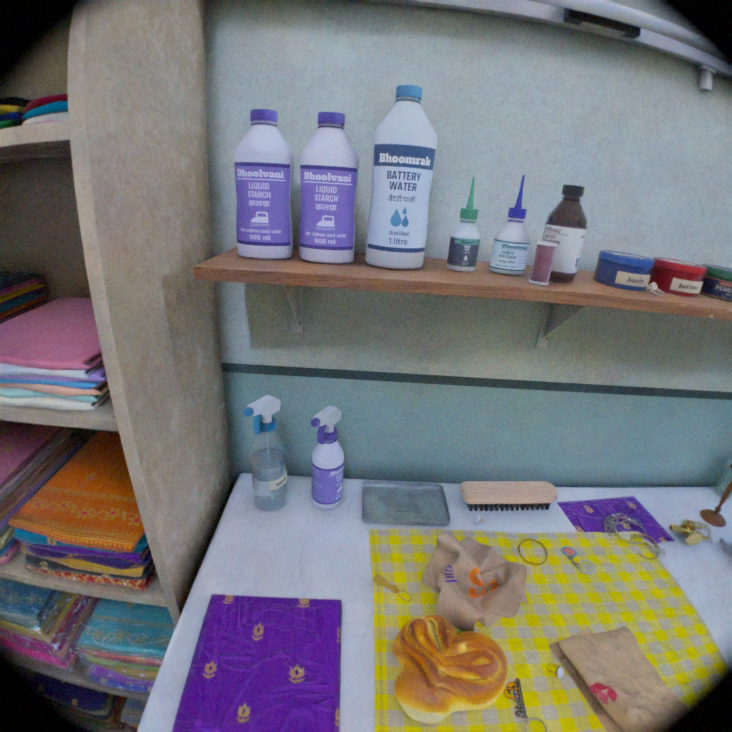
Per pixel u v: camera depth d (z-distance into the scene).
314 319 0.743
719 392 0.813
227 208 0.662
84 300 0.672
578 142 0.620
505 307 0.736
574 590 0.641
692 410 0.831
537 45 0.562
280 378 0.792
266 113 0.505
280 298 0.727
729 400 0.822
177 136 0.515
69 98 0.320
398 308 0.736
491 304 0.734
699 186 0.643
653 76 0.573
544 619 0.591
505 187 0.651
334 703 0.465
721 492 0.885
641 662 0.515
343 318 0.743
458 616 0.561
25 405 0.460
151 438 0.514
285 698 0.464
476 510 0.808
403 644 0.520
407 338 0.760
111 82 0.356
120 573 0.589
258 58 0.570
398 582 0.646
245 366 0.781
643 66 0.567
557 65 0.573
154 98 0.442
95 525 0.582
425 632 0.526
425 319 0.745
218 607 0.571
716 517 0.788
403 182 0.520
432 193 0.656
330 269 0.540
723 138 0.606
